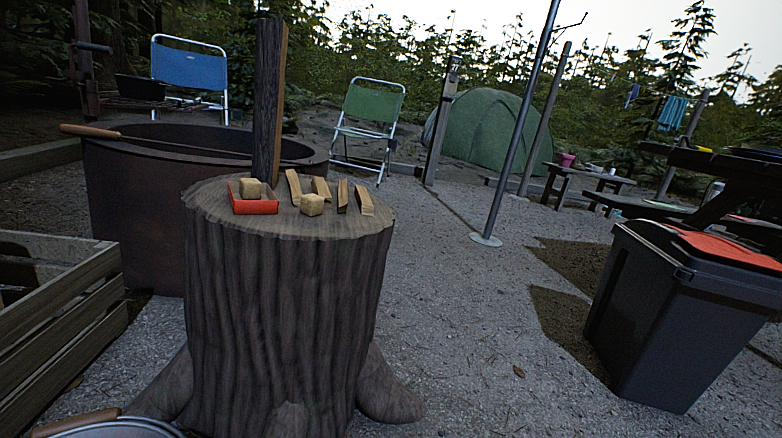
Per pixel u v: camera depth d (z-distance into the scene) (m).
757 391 1.092
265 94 0.567
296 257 0.467
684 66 6.525
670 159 1.353
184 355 0.611
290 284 0.481
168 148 1.357
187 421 0.625
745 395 1.059
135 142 1.211
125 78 1.416
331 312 0.530
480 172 4.778
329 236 0.483
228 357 0.531
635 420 0.870
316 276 0.493
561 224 2.829
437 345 1.011
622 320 1.014
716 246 0.821
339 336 0.565
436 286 1.363
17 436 0.553
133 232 0.909
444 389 0.851
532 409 0.843
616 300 1.072
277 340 0.515
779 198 1.312
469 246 1.881
